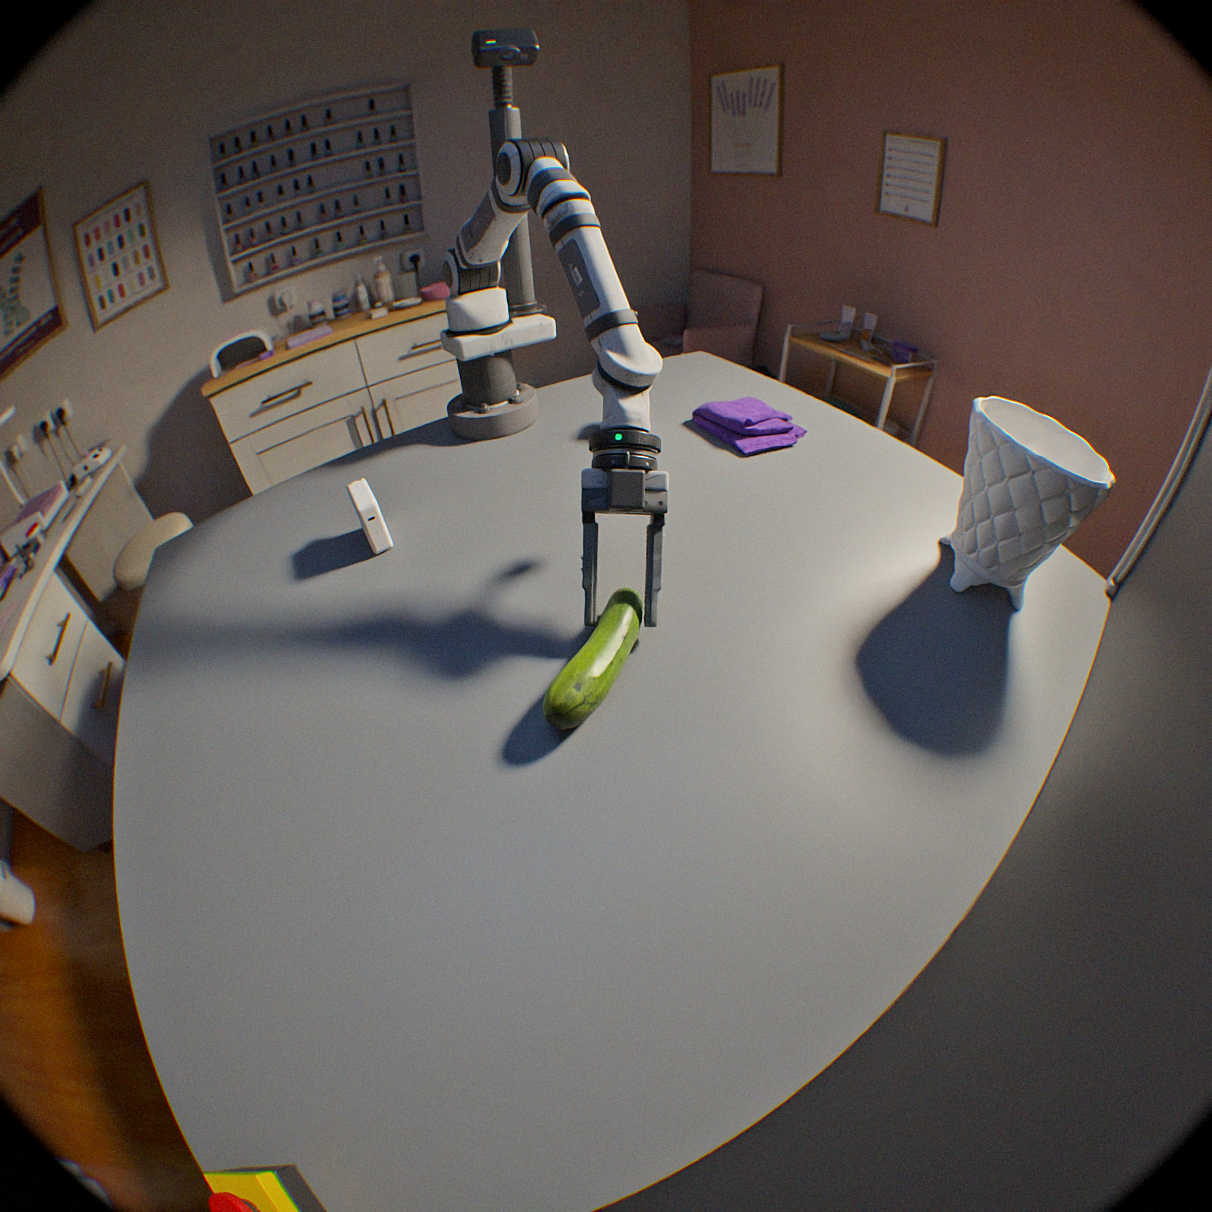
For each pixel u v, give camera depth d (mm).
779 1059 211
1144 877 97
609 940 284
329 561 585
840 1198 65
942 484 689
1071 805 234
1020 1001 114
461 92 1052
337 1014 226
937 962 230
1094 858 153
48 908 565
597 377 436
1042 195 647
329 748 392
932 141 814
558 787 371
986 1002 137
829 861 313
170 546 647
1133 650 291
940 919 263
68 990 401
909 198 1016
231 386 1068
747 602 511
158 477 1310
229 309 1153
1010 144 618
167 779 347
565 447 768
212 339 1176
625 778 376
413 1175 138
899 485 681
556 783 374
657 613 460
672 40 1149
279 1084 169
